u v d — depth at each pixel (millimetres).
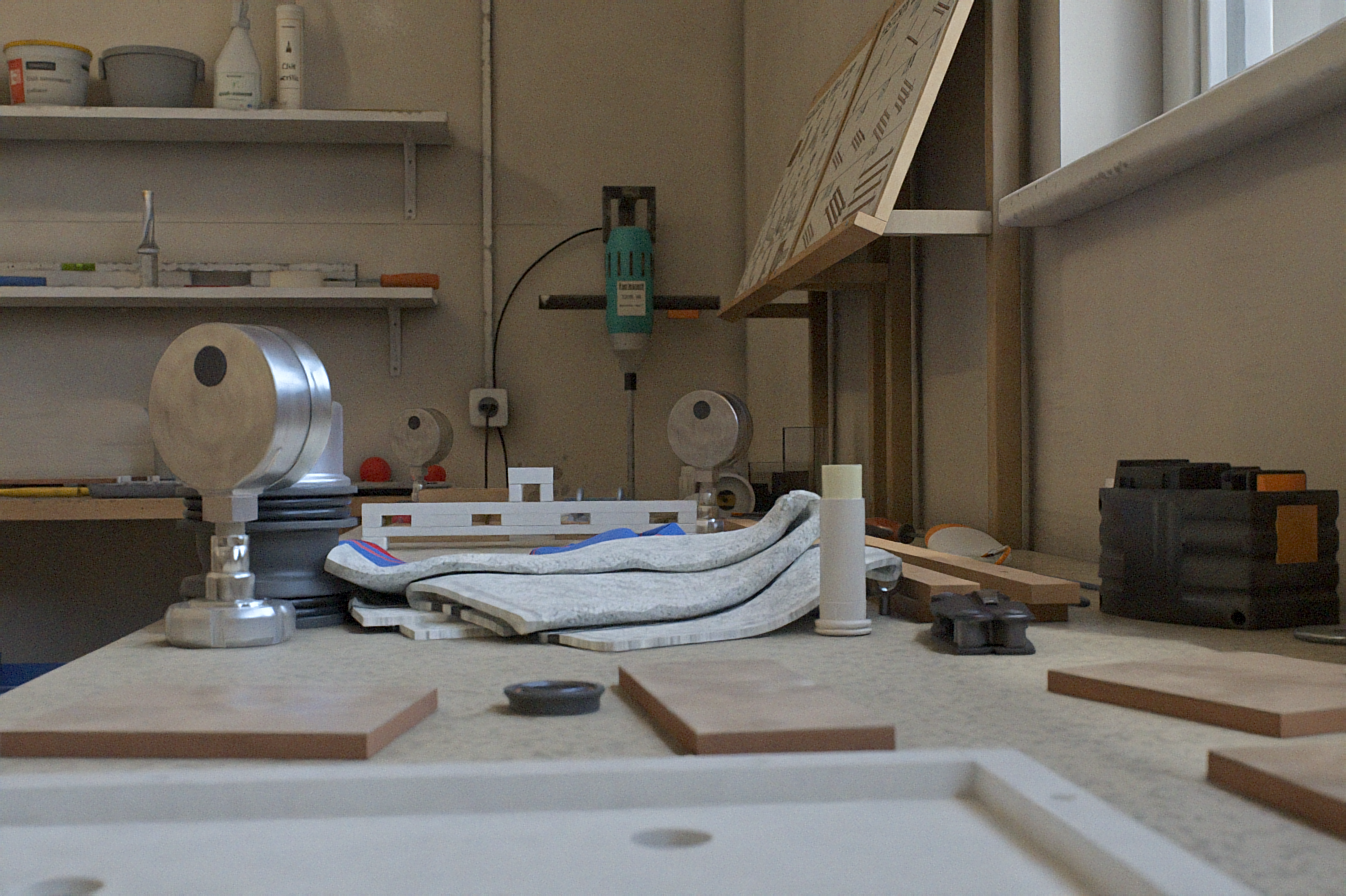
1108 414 1197
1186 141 958
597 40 3059
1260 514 750
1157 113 1305
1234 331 986
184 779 363
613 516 1442
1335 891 310
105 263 2925
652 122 3070
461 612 766
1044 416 1342
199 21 2985
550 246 3050
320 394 734
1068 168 1149
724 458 1563
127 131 2887
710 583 795
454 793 366
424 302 2927
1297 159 905
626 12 3065
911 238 1788
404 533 1424
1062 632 749
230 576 725
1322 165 877
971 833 342
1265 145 943
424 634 736
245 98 2860
